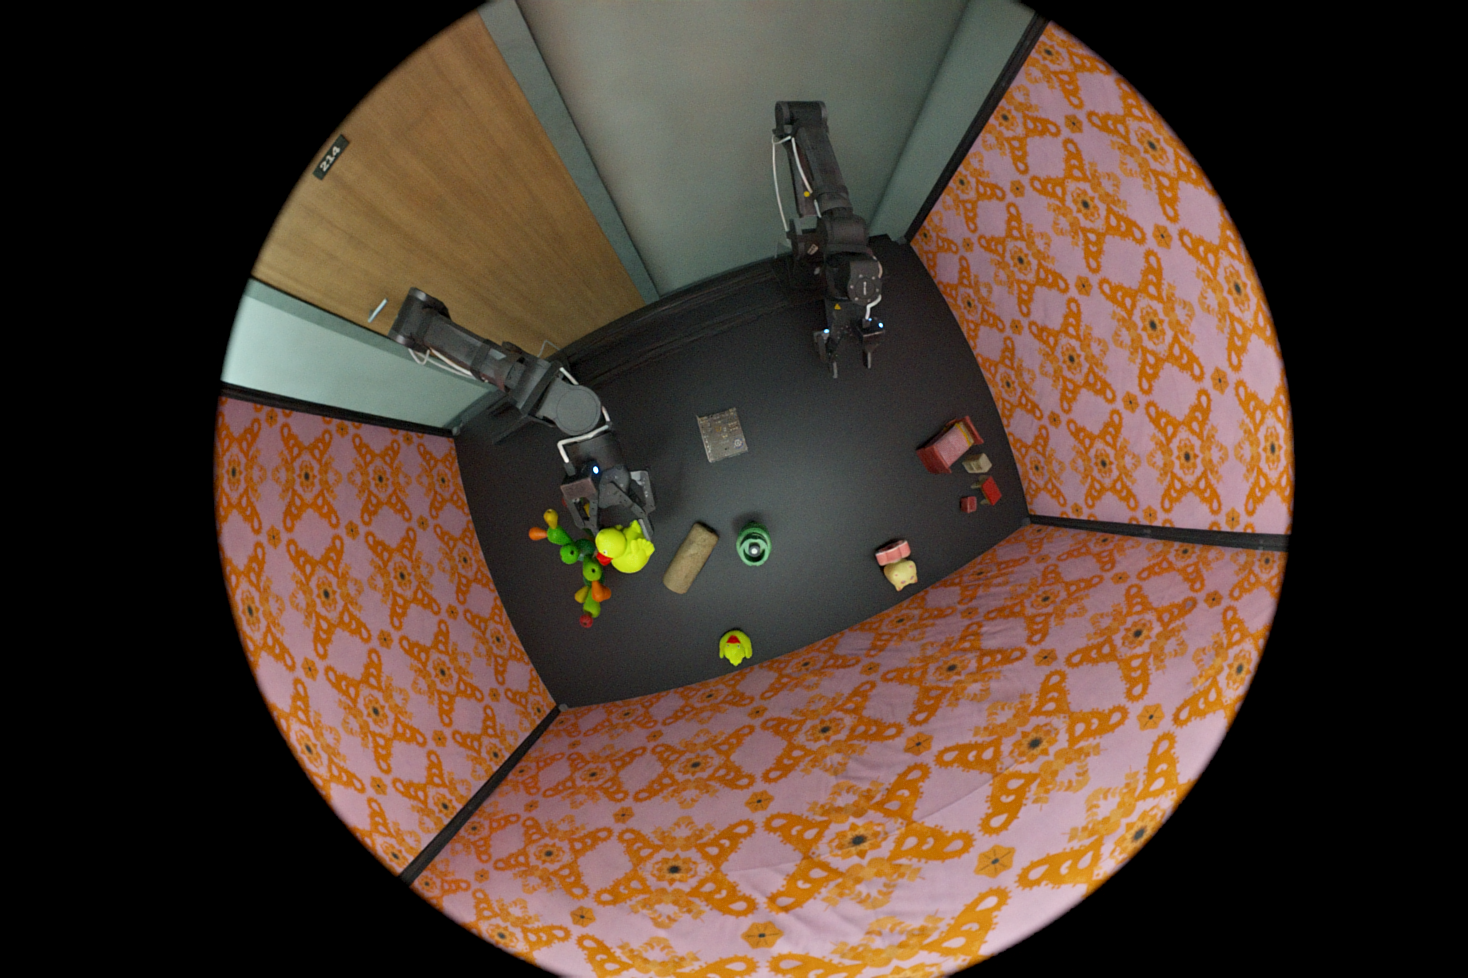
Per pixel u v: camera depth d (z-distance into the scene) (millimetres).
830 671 573
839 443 729
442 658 432
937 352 738
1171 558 226
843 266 440
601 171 641
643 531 471
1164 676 107
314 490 222
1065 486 563
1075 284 346
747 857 203
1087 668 231
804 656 670
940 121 574
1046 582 459
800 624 715
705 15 208
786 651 712
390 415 993
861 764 313
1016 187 336
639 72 350
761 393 732
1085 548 454
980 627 471
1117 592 293
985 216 459
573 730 581
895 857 149
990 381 720
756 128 663
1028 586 487
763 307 714
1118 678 174
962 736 277
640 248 1066
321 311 274
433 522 571
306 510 192
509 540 719
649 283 1271
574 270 989
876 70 429
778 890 144
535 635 710
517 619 711
